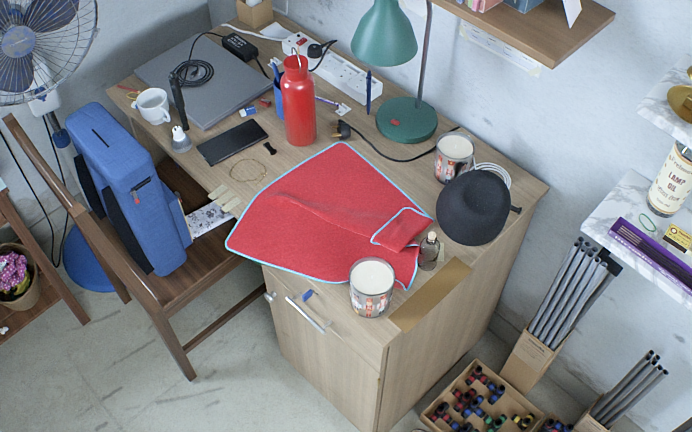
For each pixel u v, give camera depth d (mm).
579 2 974
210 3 2075
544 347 1547
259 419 1781
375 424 1572
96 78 1928
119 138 1304
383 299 1102
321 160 1395
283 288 1416
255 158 1401
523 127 1336
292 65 1257
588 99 1151
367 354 1255
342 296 1186
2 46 1233
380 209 1311
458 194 1144
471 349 1921
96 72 1913
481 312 1674
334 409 1803
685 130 809
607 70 1075
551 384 1842
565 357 1731
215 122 1458
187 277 1558
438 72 1439
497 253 1386
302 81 1280
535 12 972
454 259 1235
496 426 1718
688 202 1097
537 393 1825
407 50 1162
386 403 1491
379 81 1506
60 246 2066
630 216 1090
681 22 897
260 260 1233
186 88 1519
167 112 1417
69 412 1771
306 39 1597
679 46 927
